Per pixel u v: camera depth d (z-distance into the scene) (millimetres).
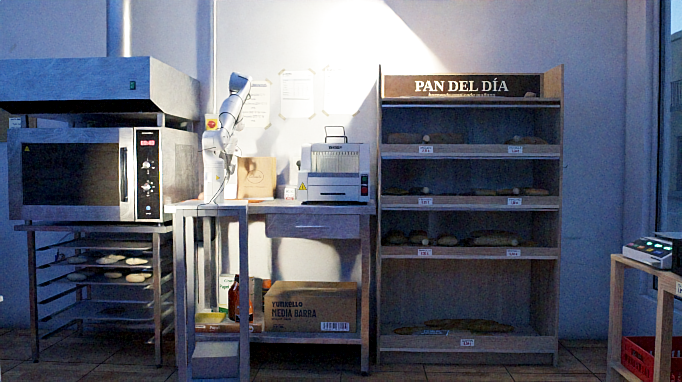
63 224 3095
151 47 3616
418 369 3062
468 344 3100
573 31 3475
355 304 3050
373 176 3584
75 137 2944
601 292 3546
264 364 3135
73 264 3186
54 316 3148
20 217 2982
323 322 3063
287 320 3073
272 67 3583
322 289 3231
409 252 3092
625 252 2490
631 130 3401
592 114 3494
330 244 3620
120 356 3238
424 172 3550
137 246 3225
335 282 3426
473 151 3047
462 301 3578
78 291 3592
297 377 2944
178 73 3173
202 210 2417
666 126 3132
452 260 3569
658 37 3165
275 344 3491
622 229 3519
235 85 2811
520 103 3153
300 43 3566
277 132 3602
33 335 3090
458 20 3508
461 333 3230
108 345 3434
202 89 3613
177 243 2408
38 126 3682
